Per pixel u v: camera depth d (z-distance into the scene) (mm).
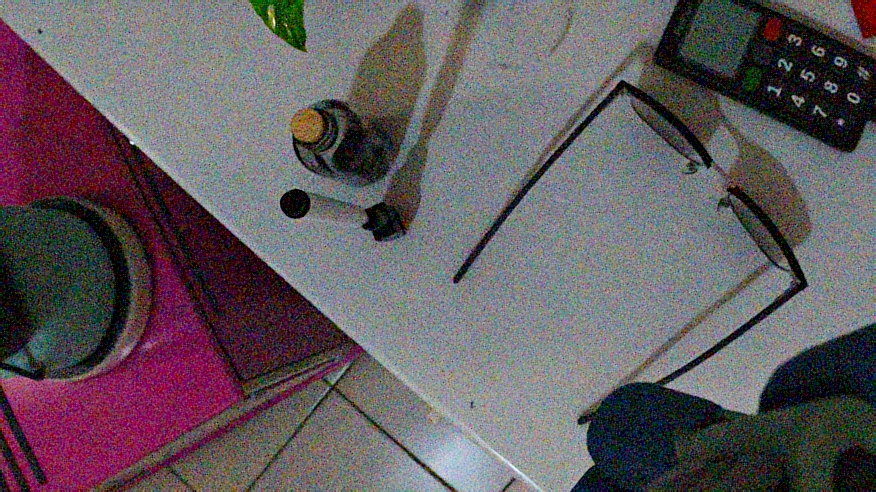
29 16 474
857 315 383
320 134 335
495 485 1284
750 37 381
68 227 656
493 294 417
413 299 425
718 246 397
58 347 617
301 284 437
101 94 462
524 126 416
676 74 402
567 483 409
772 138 392
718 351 361
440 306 422
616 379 405
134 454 728
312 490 1340
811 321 387
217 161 447
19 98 758
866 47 383
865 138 383
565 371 410
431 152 425
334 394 1335
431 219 424
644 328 403
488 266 418
